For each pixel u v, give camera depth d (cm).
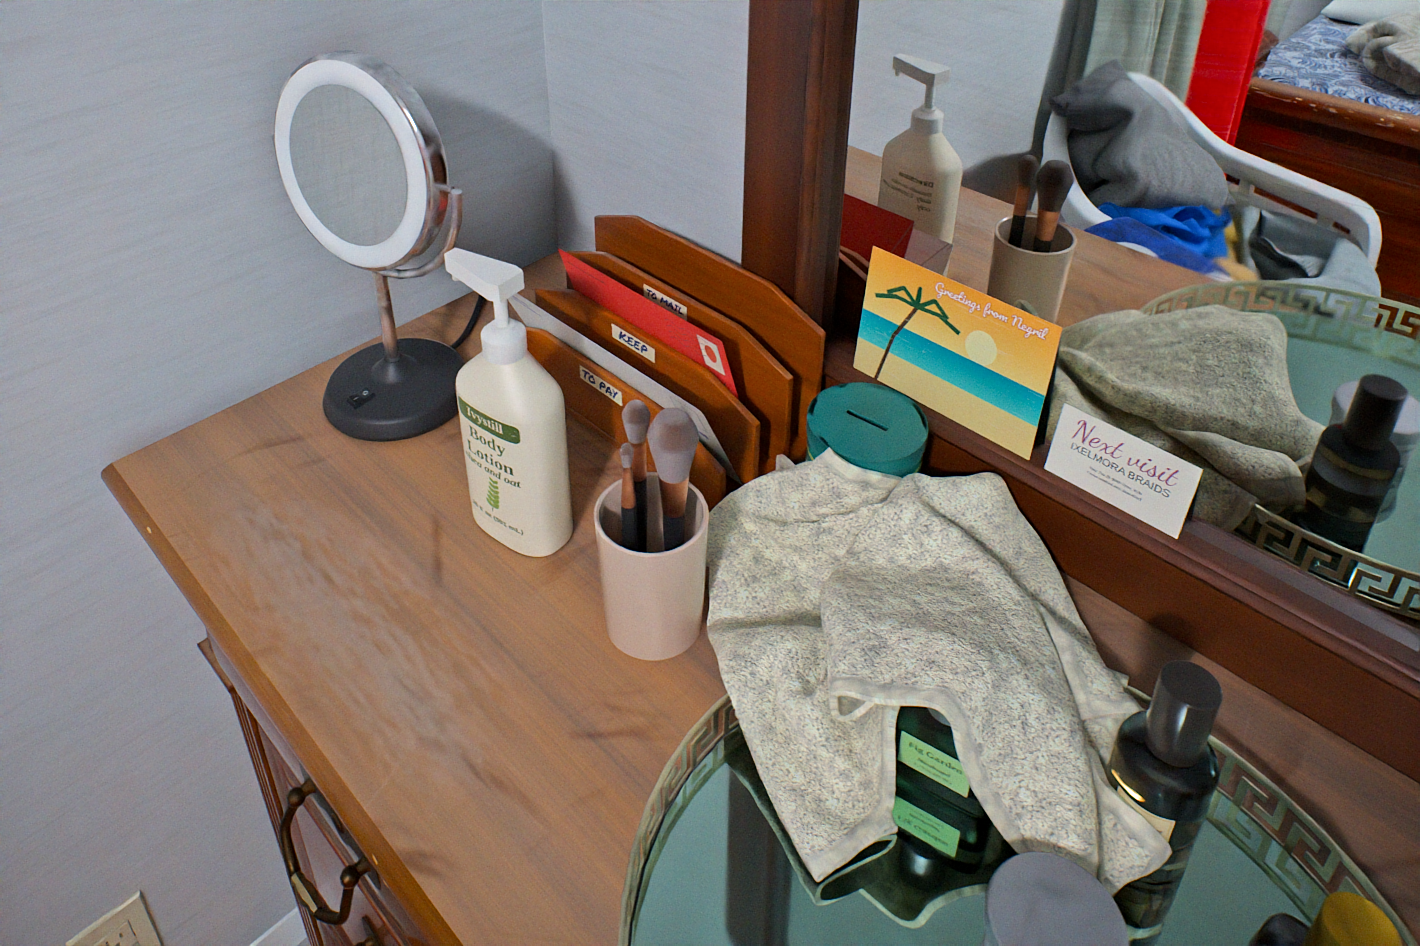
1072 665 58.9
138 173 80.5
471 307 102.1
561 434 70.5
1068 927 47.4
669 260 88.1
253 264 90.1
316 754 61.3
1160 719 50.3
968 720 52.2
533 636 68.1
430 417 85.4
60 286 79.1
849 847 53.3
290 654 67.1
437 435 85.6
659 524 69.5
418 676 65.6
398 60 93.6
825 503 69.2
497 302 65.9
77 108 75.8
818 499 69.3
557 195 112.8
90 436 84.8
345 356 95.3
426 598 71.0
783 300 79.4
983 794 53.0
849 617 58.9
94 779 96.3
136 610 93.4
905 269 74.8
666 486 62.3
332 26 87.9
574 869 55.1
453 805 58.3
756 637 62.5
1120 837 51.3
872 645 56.6
